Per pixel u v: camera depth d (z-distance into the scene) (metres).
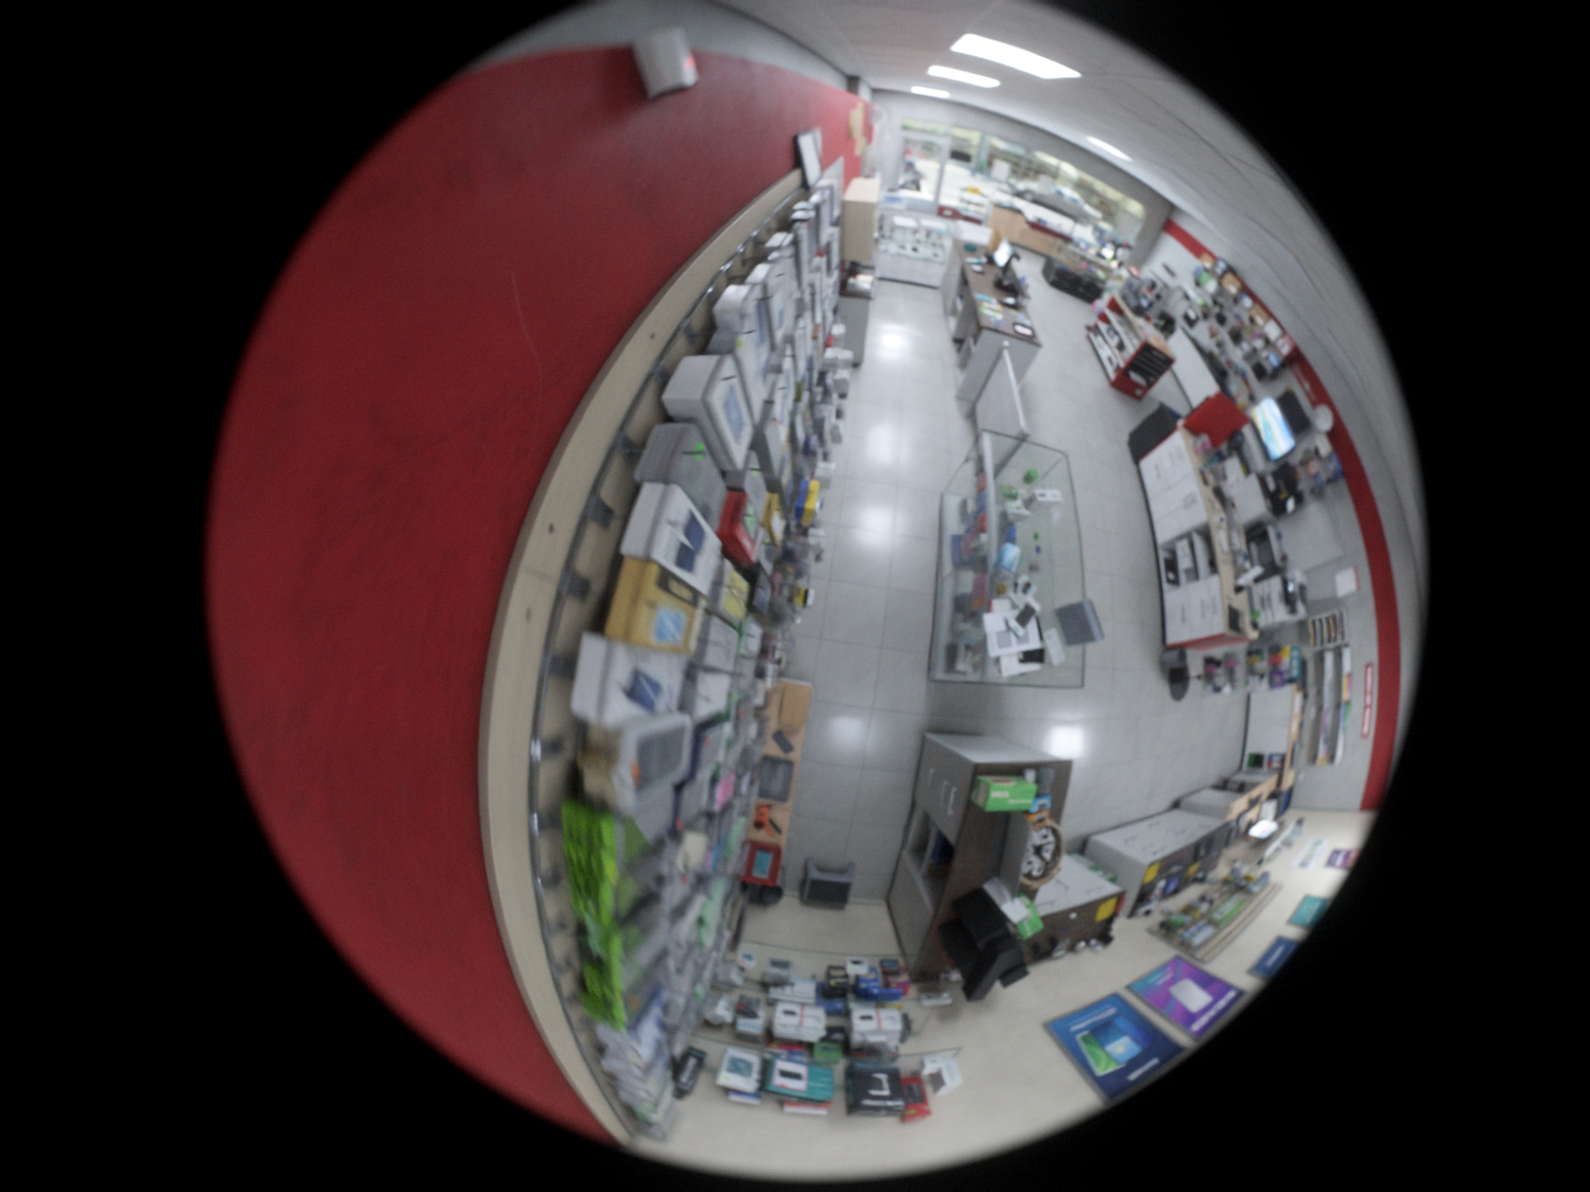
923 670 2.441
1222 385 2.610
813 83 0.403
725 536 0.645
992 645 1.536
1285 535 1.797
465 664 0.199
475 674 0.210
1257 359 1.688
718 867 0.755
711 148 0.285
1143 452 2.761
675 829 0.511
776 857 1.624
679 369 0.431
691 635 0.479
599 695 0.308
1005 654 1.524
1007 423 2.191
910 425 3.065
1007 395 2.181
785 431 0.900
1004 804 1.143
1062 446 3.020
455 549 0.186
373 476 0.096
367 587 0.100
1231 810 1.077
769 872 1.591
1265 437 1.963
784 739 1.849
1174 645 2.162
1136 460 2.899
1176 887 0.895
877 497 2.846
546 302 0.204
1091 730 2.214
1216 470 1.900
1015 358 2.476
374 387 0.076
